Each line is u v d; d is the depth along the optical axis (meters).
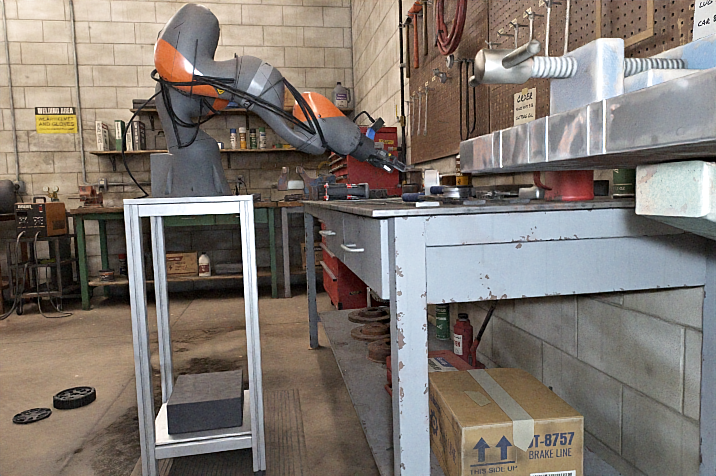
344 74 5.314
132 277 1.560
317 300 4.542
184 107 1.688
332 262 3.565
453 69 2.388
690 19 1.046
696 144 0.234
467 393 1.282
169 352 1.967
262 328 3.629
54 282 4.758
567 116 0.314
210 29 1.318
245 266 1.626
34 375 2.780
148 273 5.023
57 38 4.827
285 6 5.157
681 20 1.069
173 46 1.281
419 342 0.803
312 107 1.411
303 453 1.835
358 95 5.073
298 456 1.815
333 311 3.124
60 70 4.852
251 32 5.120
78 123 4.915
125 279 4.680
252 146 5.101
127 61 4.946
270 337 3.389
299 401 2.310
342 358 2.218
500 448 1.123
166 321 1.956
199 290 5.229
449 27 2.415
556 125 0.327
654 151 0.273
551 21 1.553
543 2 1.592
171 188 1.703
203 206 1.588
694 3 1.034
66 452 1.908
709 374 0.935
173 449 1.626
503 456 1.126
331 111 1.433
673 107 0.232
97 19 4.873
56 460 1.850
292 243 5.356
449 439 1.213
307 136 1.418
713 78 0.210
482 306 2.239
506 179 1.955
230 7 5.068
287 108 4.976
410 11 2.819
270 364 2.840
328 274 3.622
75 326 3.861
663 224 0.866
